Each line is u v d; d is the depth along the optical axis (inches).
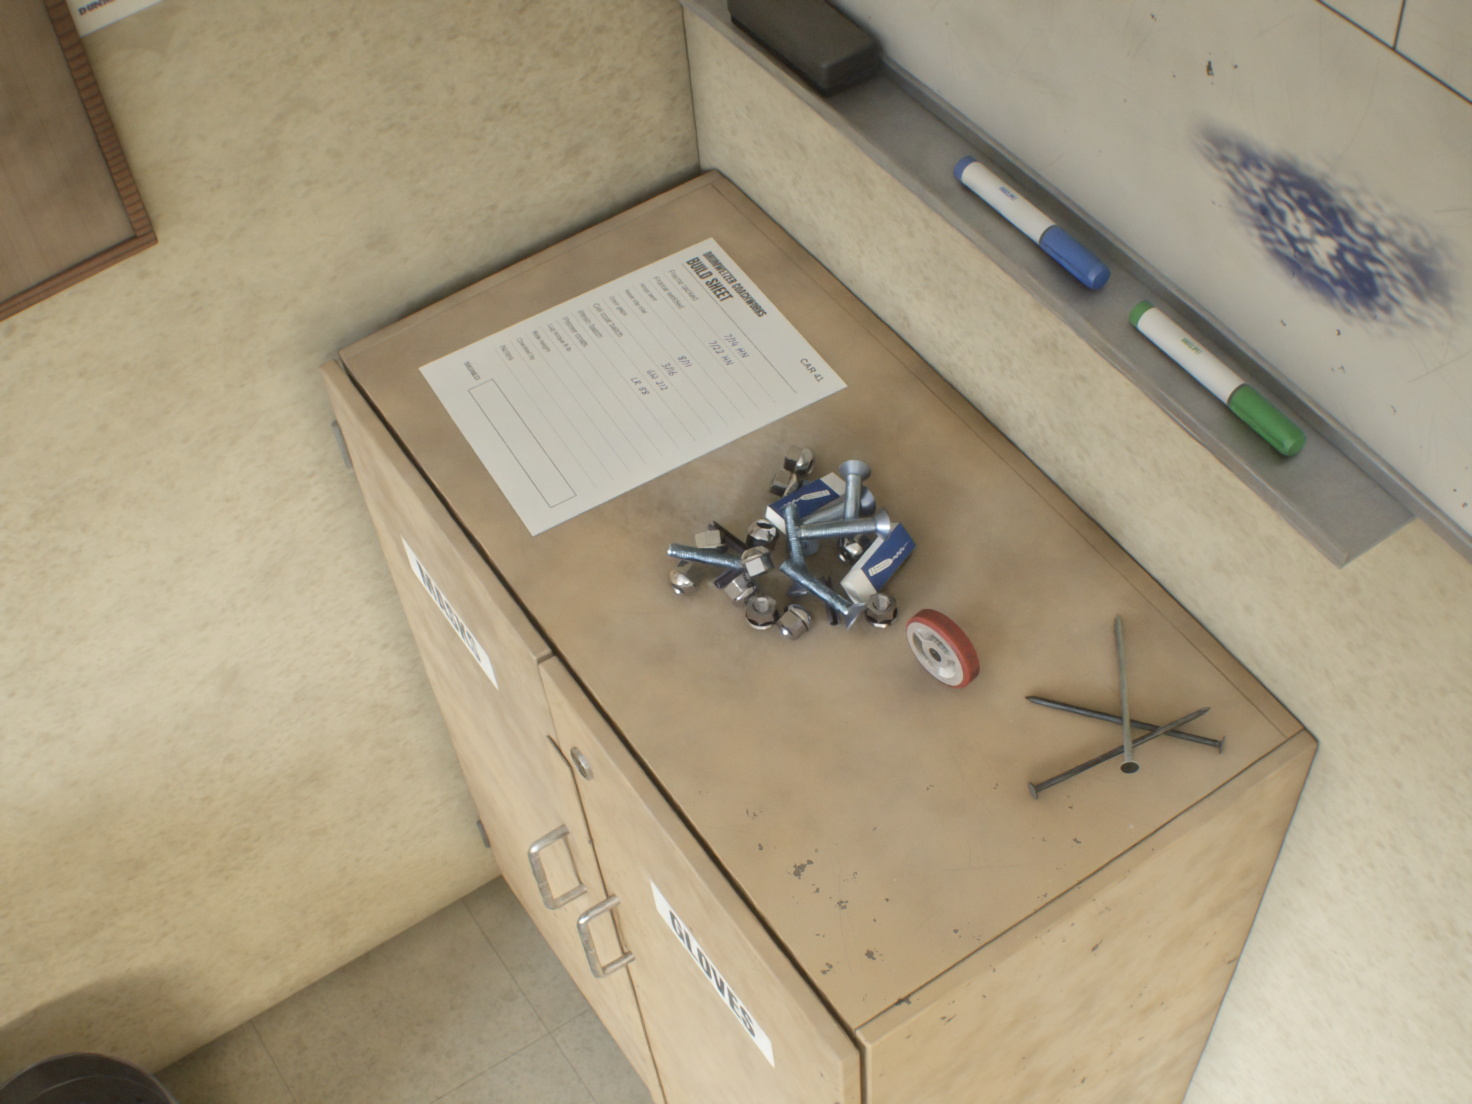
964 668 47.89
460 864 87.19
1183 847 46.66
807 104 48.16
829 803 47.59
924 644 48.82
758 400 56.36
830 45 47.60
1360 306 36.61
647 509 54.10
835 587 51.83
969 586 51.50
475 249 61.34
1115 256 43.44
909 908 45.56
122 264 53.42
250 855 77.21
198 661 67.25
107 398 56.54
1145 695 48.84
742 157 61.20
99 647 63.74
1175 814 46.56
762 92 57.30
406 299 61.11
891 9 46.82
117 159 49.96
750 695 49.83
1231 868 50.56
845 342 57.68
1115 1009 53.62
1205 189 39.25
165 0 48.14
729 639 51.01
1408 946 48.49
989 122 45.61
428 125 56.56
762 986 46.49
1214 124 37.77
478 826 83.25
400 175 57.31
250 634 67.92
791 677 50.08
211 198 53.70
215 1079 84.09
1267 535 45.07
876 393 56.25
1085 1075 57.04
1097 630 50.26
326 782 76.80
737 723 49.31
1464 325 34.06
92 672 64.37
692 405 56.44
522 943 87.51
